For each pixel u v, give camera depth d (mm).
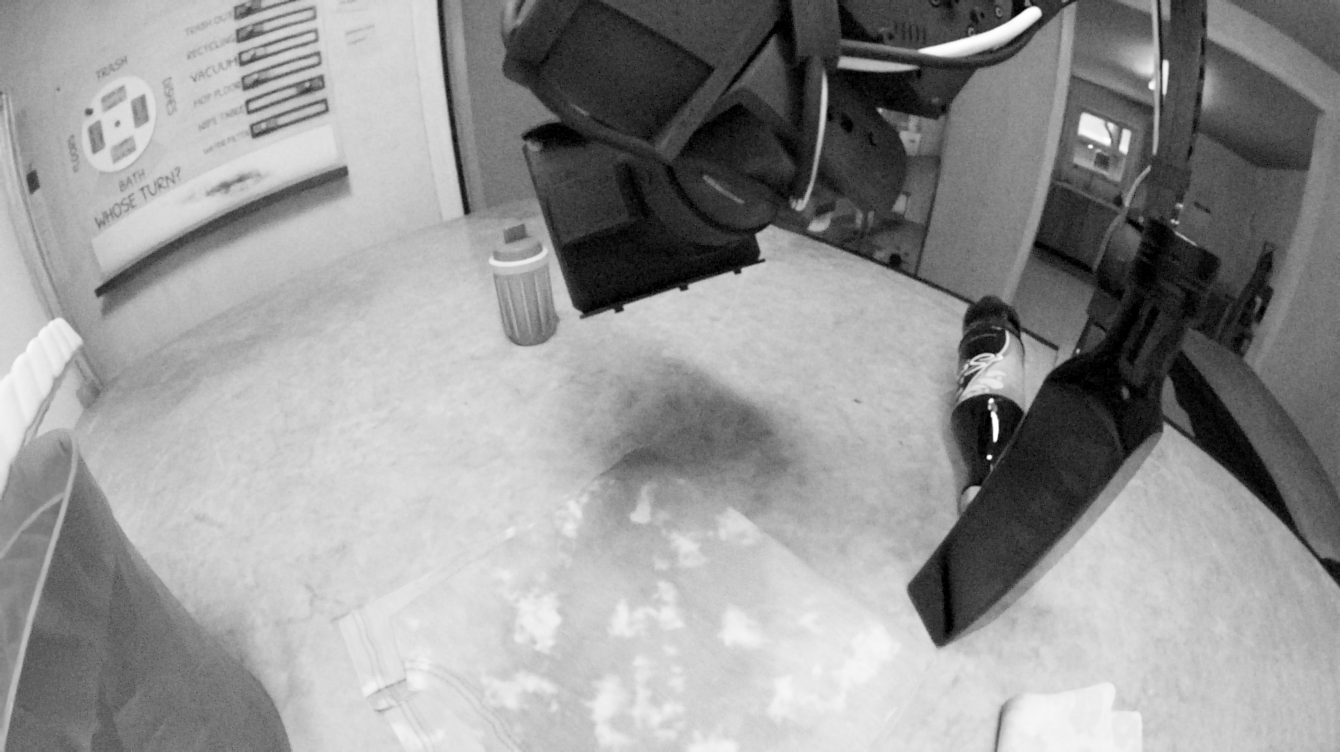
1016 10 84
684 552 241
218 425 336
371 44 631
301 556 233
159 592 101
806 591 214
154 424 336
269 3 417
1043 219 3772
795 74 95
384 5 593
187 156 476
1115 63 1692
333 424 339
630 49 89
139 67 283
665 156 106
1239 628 111
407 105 770
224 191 575
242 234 660
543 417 345
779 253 618
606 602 217
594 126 103
